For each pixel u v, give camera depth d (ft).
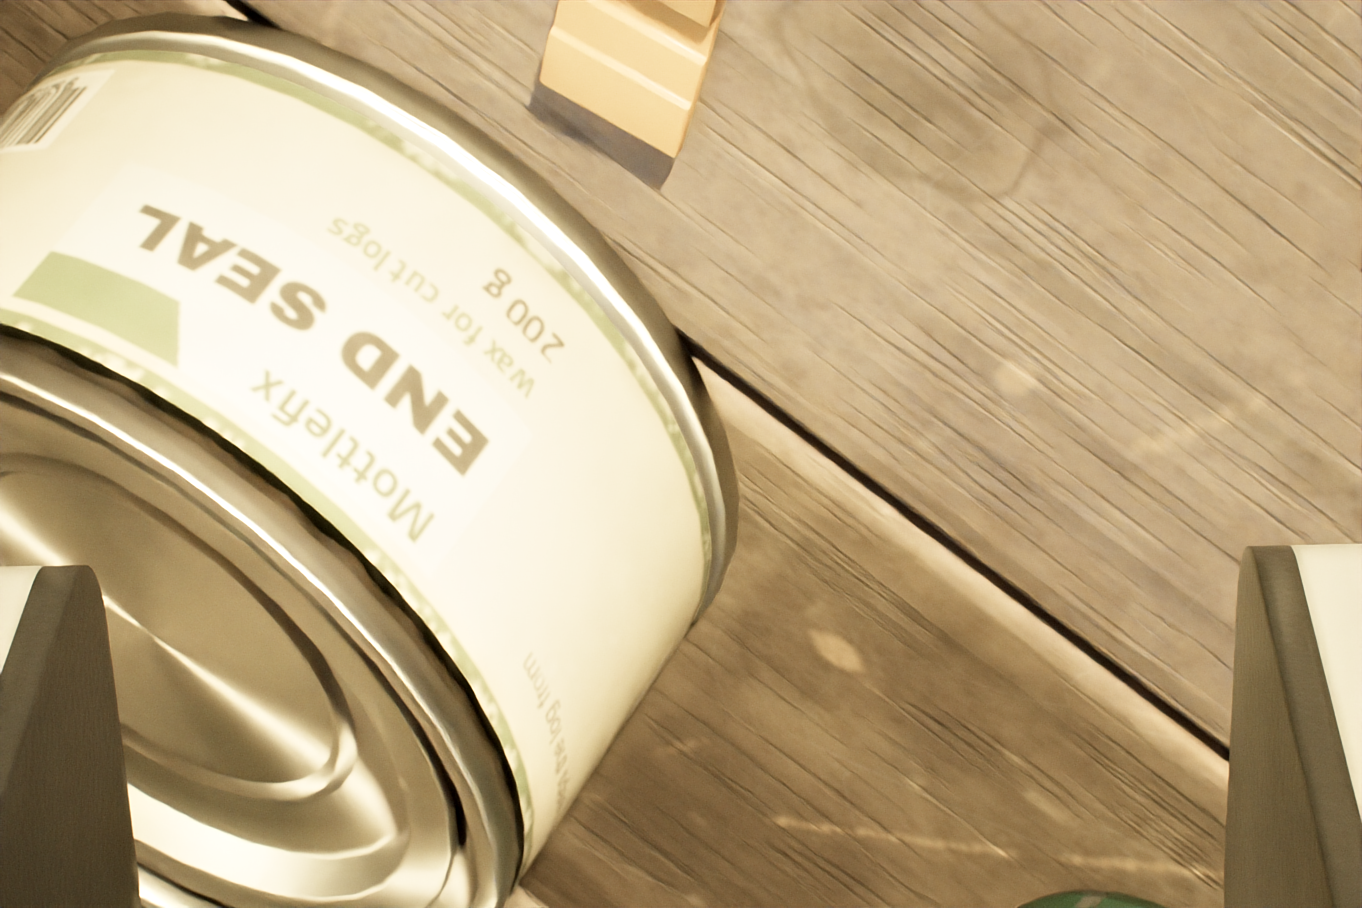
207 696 1.220
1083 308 1.071
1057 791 1.265
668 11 1.062
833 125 1.070
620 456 1.164
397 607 1.096
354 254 1.124
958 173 1.057
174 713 1.242
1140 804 1.244
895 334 1.126
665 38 1.070
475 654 1.115
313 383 1.100
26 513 1.192
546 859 1.499
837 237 1.107
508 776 1.142
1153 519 1.127
